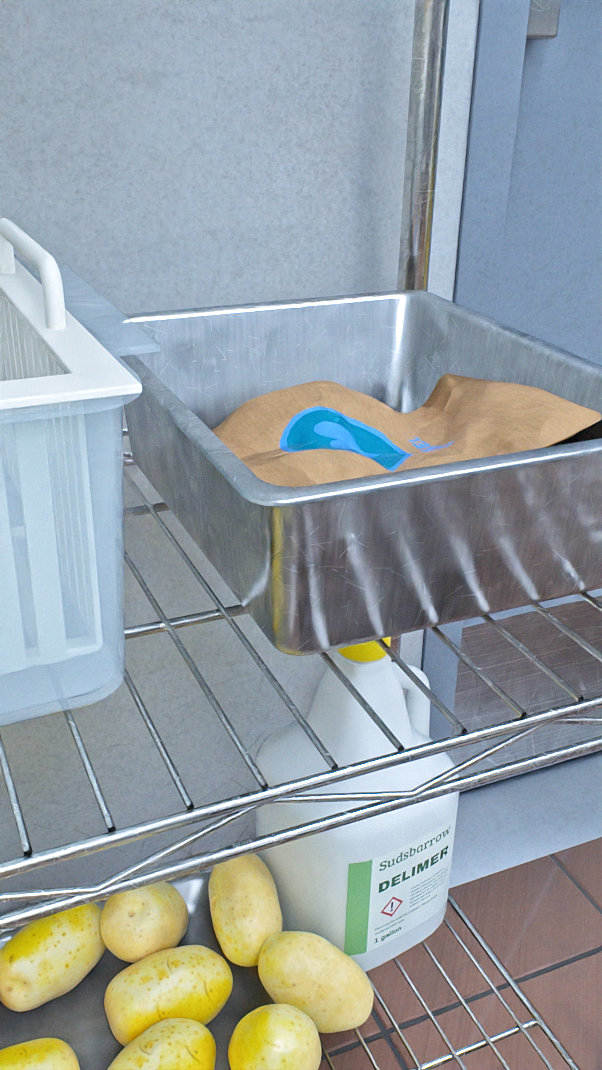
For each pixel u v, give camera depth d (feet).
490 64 2.682
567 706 1.549
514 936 3.850
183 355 2.323
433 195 2.622
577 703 1.556
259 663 1.619
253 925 2.715
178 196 2.510
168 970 2.643
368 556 1.558
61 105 2.318
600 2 3.178
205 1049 2.477
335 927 2.786
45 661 1.470
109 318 2.239
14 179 2.343
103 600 2.908
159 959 2.678
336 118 2.590
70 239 2.449
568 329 3.665
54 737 3.039
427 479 1.473
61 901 1.296
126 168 2.433
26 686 2.925
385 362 2.543
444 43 2.460
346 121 2.603
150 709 3.140
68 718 1.482
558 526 1.697
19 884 3.221
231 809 1.342
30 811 3.119
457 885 4.069
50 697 2.974
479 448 1.940
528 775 4.654
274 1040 2.295
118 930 2.715
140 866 1.326
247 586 1.671
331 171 2.643
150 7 2.308
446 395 2.321
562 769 4.697
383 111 2.632
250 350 2.385
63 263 2.466
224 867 2.870
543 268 3.510
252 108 2.494
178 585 2.990
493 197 2.853
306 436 2.037
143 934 2.707
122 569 2.890
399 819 2.692
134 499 2.812
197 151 2.483
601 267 3.608
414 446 2.141
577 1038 3.470
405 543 1.576
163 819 1.313
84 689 3.010
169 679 3.121
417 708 2.916
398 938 2.903
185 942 2.980
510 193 3.332
